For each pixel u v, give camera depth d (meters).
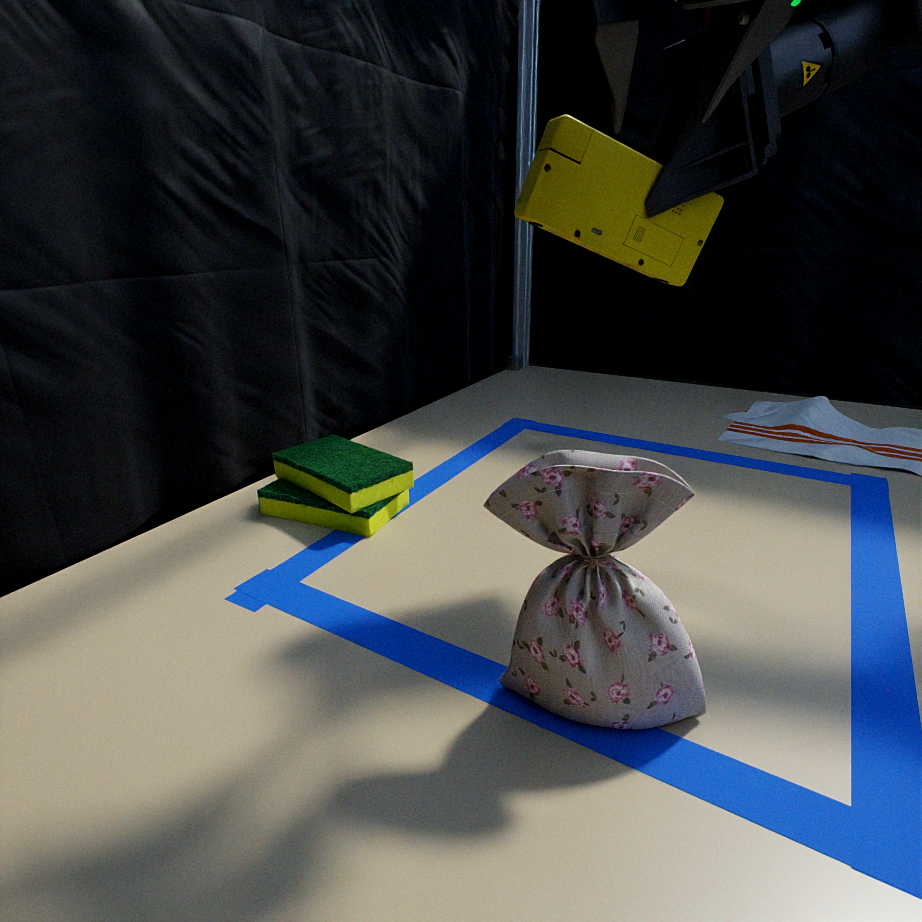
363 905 0.274
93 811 0.320
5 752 0.357
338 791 0.330
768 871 0.286
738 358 1.102
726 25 0.318
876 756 0.347
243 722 0.376
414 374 1.035
